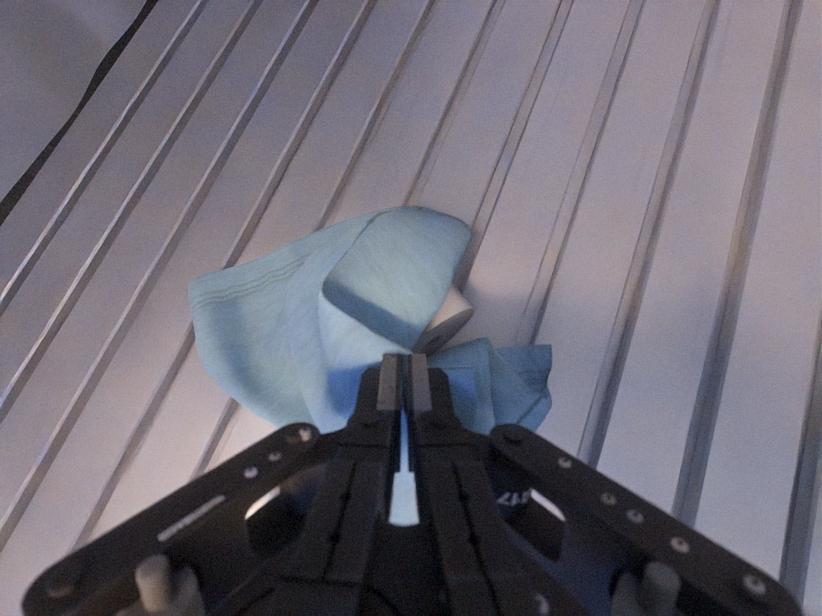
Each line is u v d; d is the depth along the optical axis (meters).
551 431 0.221
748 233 0.243
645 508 0.083
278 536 0.100
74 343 0.272
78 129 0.328
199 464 0.240
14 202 1.239
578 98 0.279
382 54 0.312
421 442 0.102
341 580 0.062
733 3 0.287
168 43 0.344
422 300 0.185
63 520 0.238
